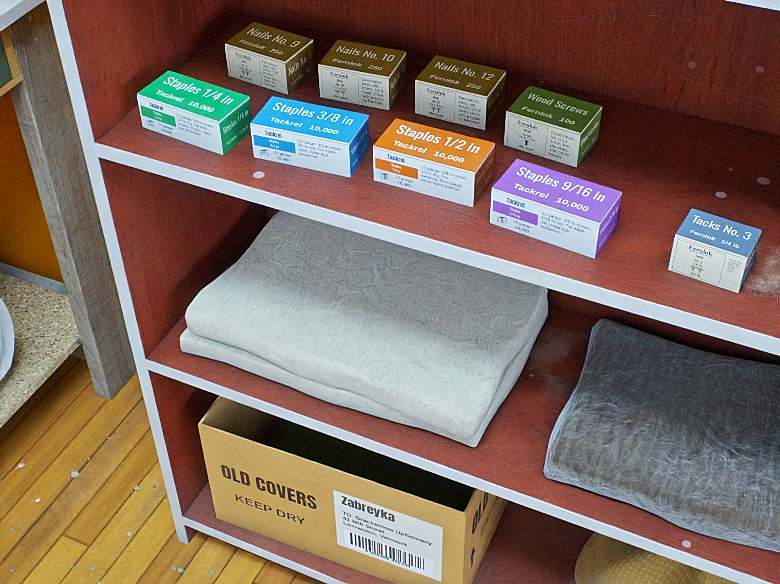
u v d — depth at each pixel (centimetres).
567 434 143.8
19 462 207.5
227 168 132.3
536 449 148.6
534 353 161.8
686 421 145.6
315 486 169.0
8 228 223.4
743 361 153.6
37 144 177.8
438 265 163.7
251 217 180.3
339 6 152.3
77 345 209.3
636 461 141.4
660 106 140.2
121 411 216.5
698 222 115.6
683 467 140.5
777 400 148.6
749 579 133.9
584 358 160.9
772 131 135.6
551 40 141.1
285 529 180.6
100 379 214.9
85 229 194.7
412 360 149.8
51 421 214.8
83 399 219.0
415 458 148.2
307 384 154.3
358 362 150.1
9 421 215.0
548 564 179.7
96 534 195.3
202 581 187.8
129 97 140.7
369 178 130.3
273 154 132.6
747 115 135.7
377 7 149.6
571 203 118.3
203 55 151.7
